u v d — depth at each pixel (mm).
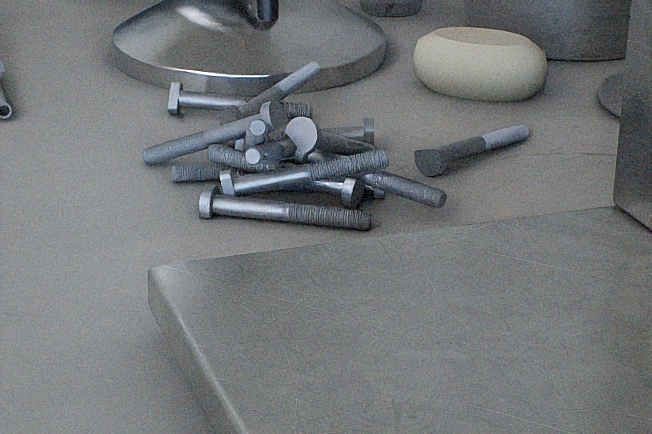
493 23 1160
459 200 884
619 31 1138
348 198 859
